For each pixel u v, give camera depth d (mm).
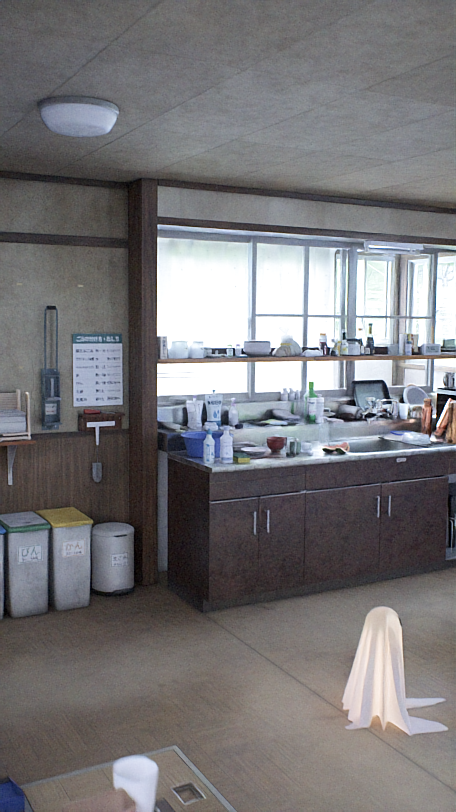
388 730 3265
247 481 4551
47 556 4509
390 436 5534
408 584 5105
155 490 5008
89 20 2261
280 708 3447
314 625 4400
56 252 4790
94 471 5004
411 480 5133
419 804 2758
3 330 4687
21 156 4165
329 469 4816
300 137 3685
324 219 5414
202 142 3809
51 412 4866
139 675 3756
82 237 4849
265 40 2413
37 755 3049
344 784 2877
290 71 2711
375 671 3316
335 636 4248
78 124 3097
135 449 5029
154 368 4925
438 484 5248
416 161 4201
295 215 5303
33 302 4754
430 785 2873
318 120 3370
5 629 4296
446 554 5438
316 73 2730
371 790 2841
